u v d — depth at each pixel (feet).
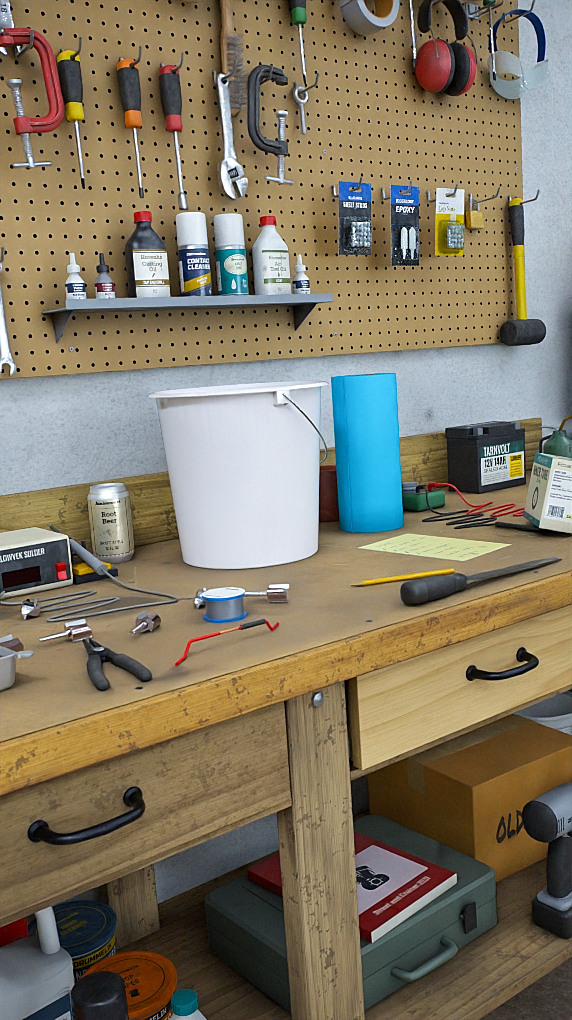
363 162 6.176
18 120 4.621
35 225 4.914
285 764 3.562
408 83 6.346
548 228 7.436
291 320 5.943
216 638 3.568
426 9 6.175
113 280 5.201
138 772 3.184
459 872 5.234
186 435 4.612
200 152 5.453
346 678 3.433
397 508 5.446
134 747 2.932
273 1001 4.790
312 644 3.417
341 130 6.045
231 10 5.403
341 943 3.864
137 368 5.335
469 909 5.039
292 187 5.858
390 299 6.421
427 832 5.905
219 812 3.399
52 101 4.723
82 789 3.065
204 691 3.069
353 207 5.901
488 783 5.571
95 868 3.119
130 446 5.433
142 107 5.213
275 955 4.691
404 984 4.820
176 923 5.508
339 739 3.758
